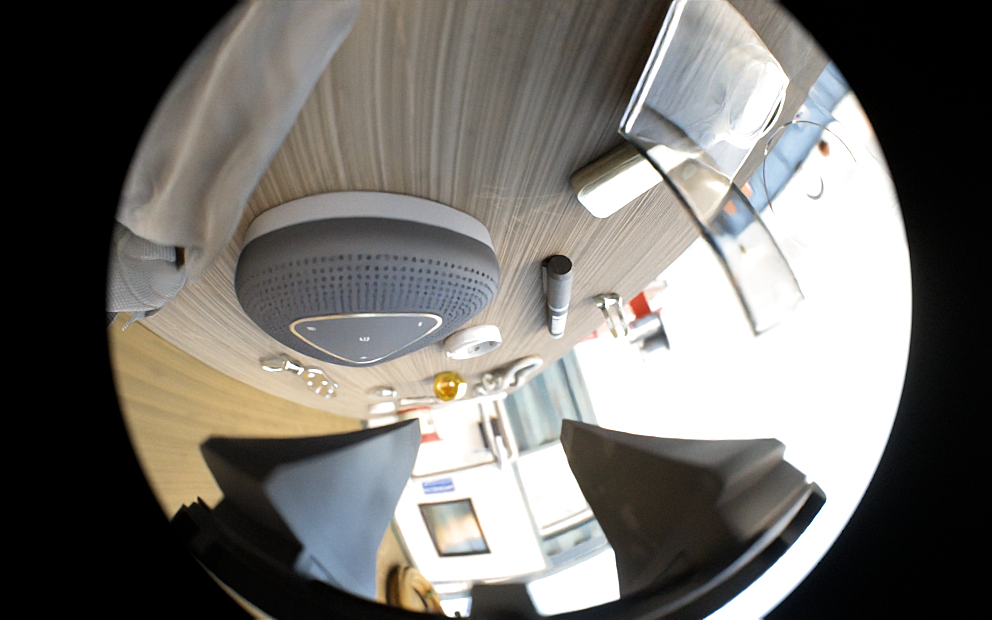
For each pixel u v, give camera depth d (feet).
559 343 1.260
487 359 1.148
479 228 0.365
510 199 0.364
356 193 0.259
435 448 5.097
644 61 0.185
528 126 0.261
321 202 0.236
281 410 0.925
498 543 4.186
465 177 0.307
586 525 5.480
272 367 0.593
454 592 3.895
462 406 5.431
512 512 4.496
